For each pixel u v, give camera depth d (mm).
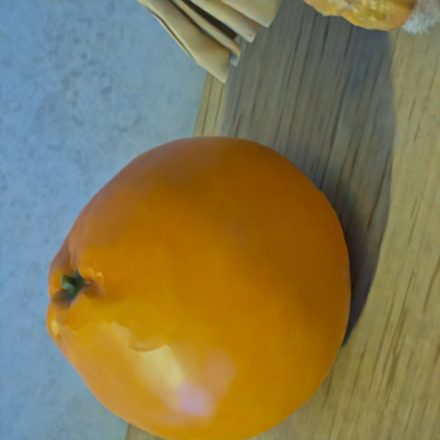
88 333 167
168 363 163
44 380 247
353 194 187
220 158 172
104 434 261
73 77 225
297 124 204
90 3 222
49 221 234
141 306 162
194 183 167
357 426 181
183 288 160
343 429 185
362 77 188
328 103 196
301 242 166
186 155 173
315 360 170
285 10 211
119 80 231
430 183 170
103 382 175
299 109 204
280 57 211
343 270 174
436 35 171
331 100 195
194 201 165
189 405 166
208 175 168
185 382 163
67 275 172
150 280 162
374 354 179
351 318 185
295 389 170
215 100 233
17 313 237
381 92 183
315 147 198
